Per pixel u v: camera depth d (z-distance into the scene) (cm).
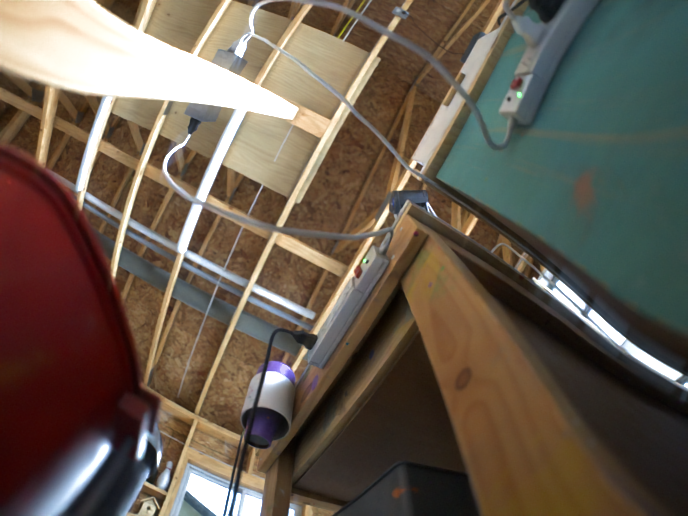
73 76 25.8
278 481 65.7
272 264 370.3
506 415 22.8
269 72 226.8
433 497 40.1
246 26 212.1
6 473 10.7
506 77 47.8
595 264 19.8
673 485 25.1
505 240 306.9
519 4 44.7
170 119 235.7
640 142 18.8
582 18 30.7
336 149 391.9
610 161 20.9
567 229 24.4
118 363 18.8
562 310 70.3
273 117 238.7
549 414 18.6
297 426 68.6
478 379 28.5
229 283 359.7
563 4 31.3
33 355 11.7
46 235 14.3
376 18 362.3
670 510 20.6
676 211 15.1
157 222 342.2
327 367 63.9
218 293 356.6
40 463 11.7
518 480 17.7
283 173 252.7
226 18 208.3
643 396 63.4
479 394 27.3
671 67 19.5
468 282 38.2
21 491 11.3
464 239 64.6
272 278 369.5
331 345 64.0
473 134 53.2
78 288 15.7
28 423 11.1
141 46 32.9
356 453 65.4
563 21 30.8
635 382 68.9
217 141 243.5
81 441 14.0
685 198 15.0
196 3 201.5
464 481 45.2
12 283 11.7
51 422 12.0
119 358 19.0
